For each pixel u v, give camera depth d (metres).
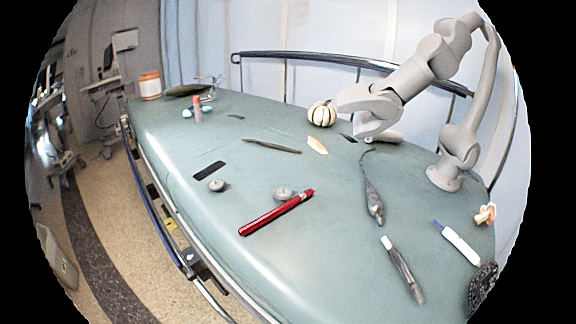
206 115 0.663
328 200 0.302
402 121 0.683
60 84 7.634
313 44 0.821
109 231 0.871
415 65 0.236
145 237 0.910
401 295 0.149
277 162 0.398
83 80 1.556
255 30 1.023
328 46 0.776
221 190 0.315
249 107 0.759
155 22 2.064
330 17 0.698
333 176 0.361
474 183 0.326
